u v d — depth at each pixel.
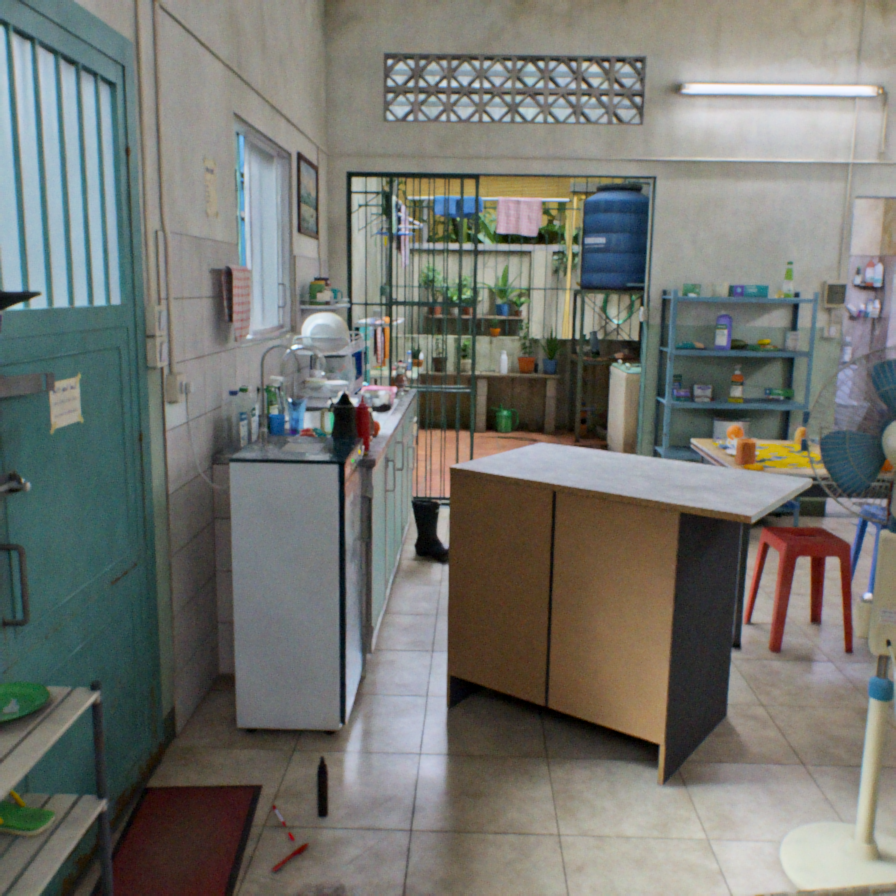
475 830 2.396
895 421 2.014
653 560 2.533
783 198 5.482
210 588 3.189
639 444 5.832
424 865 2.247
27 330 1.866
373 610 3.372
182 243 2.806
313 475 2.711
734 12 5.300
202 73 2.998
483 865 2.252
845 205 5.481
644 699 2.610
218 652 3.304
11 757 1.369
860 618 2.165
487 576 2.892
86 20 2.101
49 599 1.995
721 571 2.827
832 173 5.449
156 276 2.607
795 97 5.376
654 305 5.617
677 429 5.754
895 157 5.423
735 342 5.482
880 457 2.067
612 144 5.450
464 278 10.439
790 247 5.533
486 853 2.300
